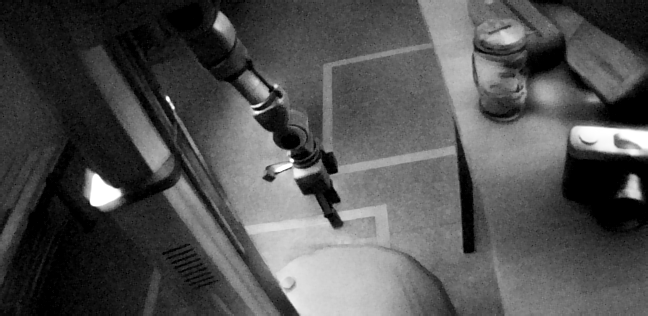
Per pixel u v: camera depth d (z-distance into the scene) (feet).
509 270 1.508
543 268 1.475
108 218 6.167
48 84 1.368
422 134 5.804
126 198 1.674
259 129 6.668
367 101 6.508
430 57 6.868
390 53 7.178
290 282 3.750
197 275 2.056
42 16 1.230
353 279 3.667
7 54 6.193
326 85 6.997
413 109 6.163
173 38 9.334
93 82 1.414
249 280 2.272
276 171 3.269
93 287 5.355
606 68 1.776
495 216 1.672
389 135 5.937
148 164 1.672
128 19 1.073
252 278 2.292
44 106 6.954
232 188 5.972
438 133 5.747
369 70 7.002
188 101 7.671
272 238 5.255
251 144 6.483
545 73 2.135
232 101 7.330
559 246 1.513
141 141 1.625
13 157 5.753
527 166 1.789
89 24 1.049
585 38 1.905
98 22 1.053
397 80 6.672
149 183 1.672
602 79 1.801
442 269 4.461
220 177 6.173
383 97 6.484
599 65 1.811
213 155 6.526
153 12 1.081
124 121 1.546
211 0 2.245
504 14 2.243
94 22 1.050
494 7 2.308
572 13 2.427
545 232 1.567
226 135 6.765
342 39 7.802
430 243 4.702
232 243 2.154
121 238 5.834
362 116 6.315
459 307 4.137
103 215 6.237
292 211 5.461
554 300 1.385
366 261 3.754
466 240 4.346
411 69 6.773
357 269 3.723
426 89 6.381
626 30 0.493
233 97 7.401
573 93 1.997
